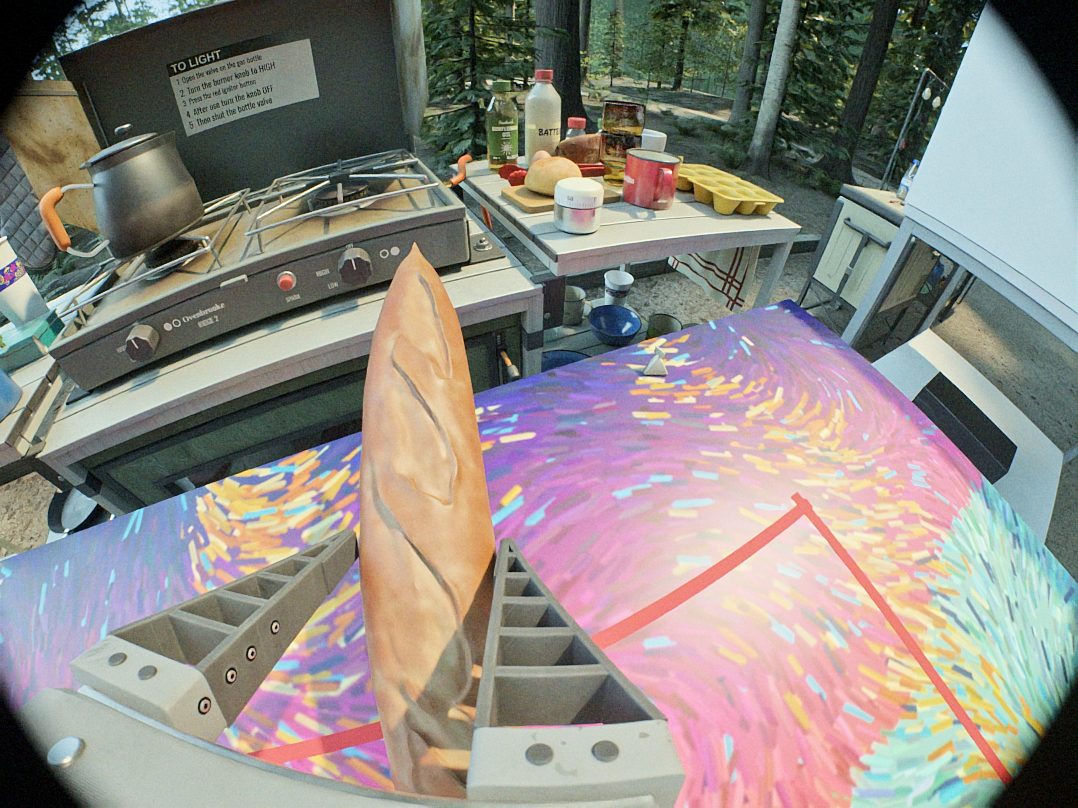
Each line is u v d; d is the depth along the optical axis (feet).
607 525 1.046
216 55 1.214
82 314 0.975
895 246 2.379
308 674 0.733
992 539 0.892
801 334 1.696
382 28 1.519
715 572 0.941
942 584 0.822
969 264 1.830
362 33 1.495
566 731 0.178
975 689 0.583
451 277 1.532
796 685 0.713
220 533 0.959
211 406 1.179
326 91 1.636
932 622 0.749
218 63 1.247
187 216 1.174
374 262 1.359
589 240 1.499
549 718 0.234
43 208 0.693
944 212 1.852
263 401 1.344
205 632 0.224
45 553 0.779
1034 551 0.822
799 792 0.533
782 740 0.626
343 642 0.800
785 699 0.693
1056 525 2.986
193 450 1.273
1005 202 1.409
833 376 1.491
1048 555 0.797
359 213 1.481
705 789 0.576
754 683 0.733
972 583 0.800
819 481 1.126
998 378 5.377
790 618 0.835
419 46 1.254
